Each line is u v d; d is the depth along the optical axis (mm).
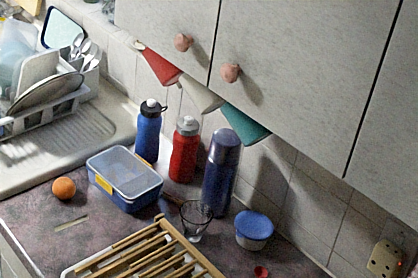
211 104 1310
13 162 1771
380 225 1312
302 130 994
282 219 1564
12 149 1821
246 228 1521
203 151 1762
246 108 1090
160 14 1223
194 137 1655
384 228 1294
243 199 1672
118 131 1887
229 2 1051
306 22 926
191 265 1403
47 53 1859
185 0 1147
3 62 1996
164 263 1403
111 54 2034
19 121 1832
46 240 1551
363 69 865
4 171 1739
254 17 1012
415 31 785
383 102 853
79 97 1930
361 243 1369
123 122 1926
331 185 1395
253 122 1225
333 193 1398
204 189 1600
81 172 1766
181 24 1177
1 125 1764
